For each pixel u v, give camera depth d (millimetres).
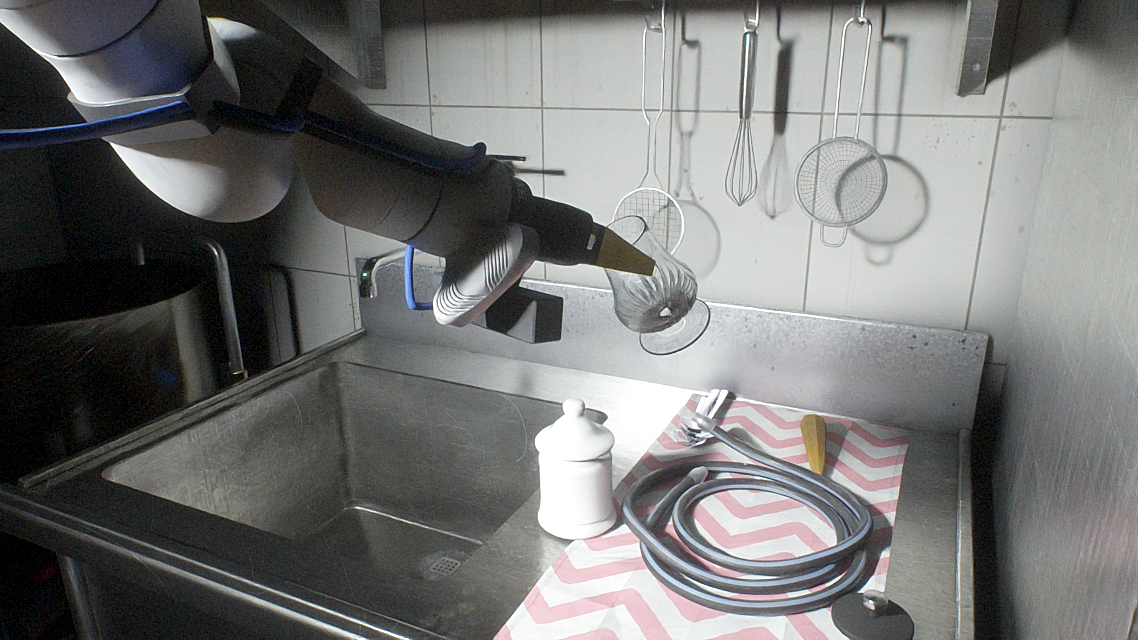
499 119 1181
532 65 1132
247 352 1585
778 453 965
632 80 1074
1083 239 573
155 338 1252
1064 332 594
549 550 777
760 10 977
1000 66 885
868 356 1030
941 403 1007
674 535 799
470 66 1176
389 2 1203
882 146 963
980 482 1031
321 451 1285
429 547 1257
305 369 1243
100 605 929
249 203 395
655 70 1056
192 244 1289
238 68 388
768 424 1043
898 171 963
